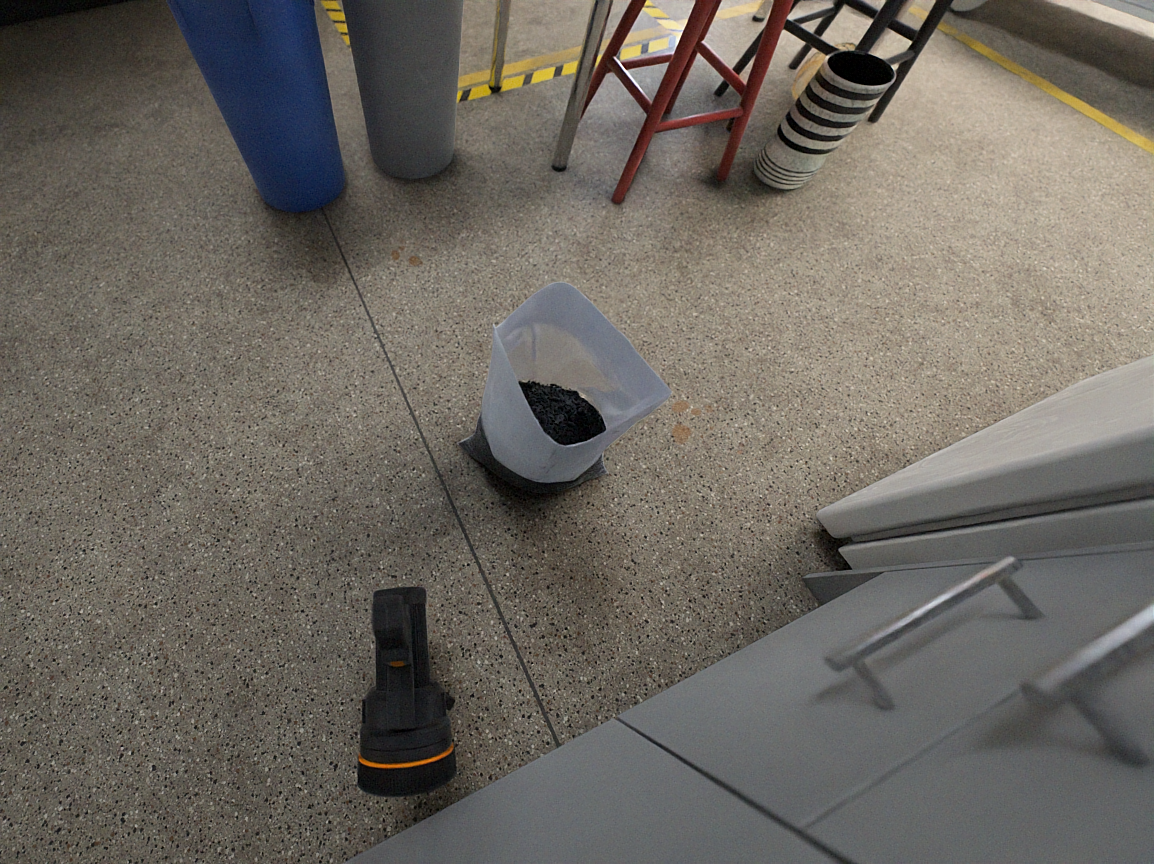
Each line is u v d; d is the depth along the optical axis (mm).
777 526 751
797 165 1039
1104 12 1442
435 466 800
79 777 613
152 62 1357
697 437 821
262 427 836
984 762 238
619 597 706
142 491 785
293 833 586
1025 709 260
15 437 831
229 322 940
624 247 1022
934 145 1167
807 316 936
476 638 682
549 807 386
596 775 403
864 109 918
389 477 793
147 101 1273
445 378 878
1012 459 473
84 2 1476
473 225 1055
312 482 790
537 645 678
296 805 598
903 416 836
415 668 498
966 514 522
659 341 912
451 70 936
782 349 901
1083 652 221
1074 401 641
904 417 835
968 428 825
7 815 596
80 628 692
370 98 970
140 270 1003
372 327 932
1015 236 1028
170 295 972
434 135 1034
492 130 1206
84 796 604
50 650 679
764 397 855
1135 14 1198
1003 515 497
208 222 1065
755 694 418
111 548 743
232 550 741
